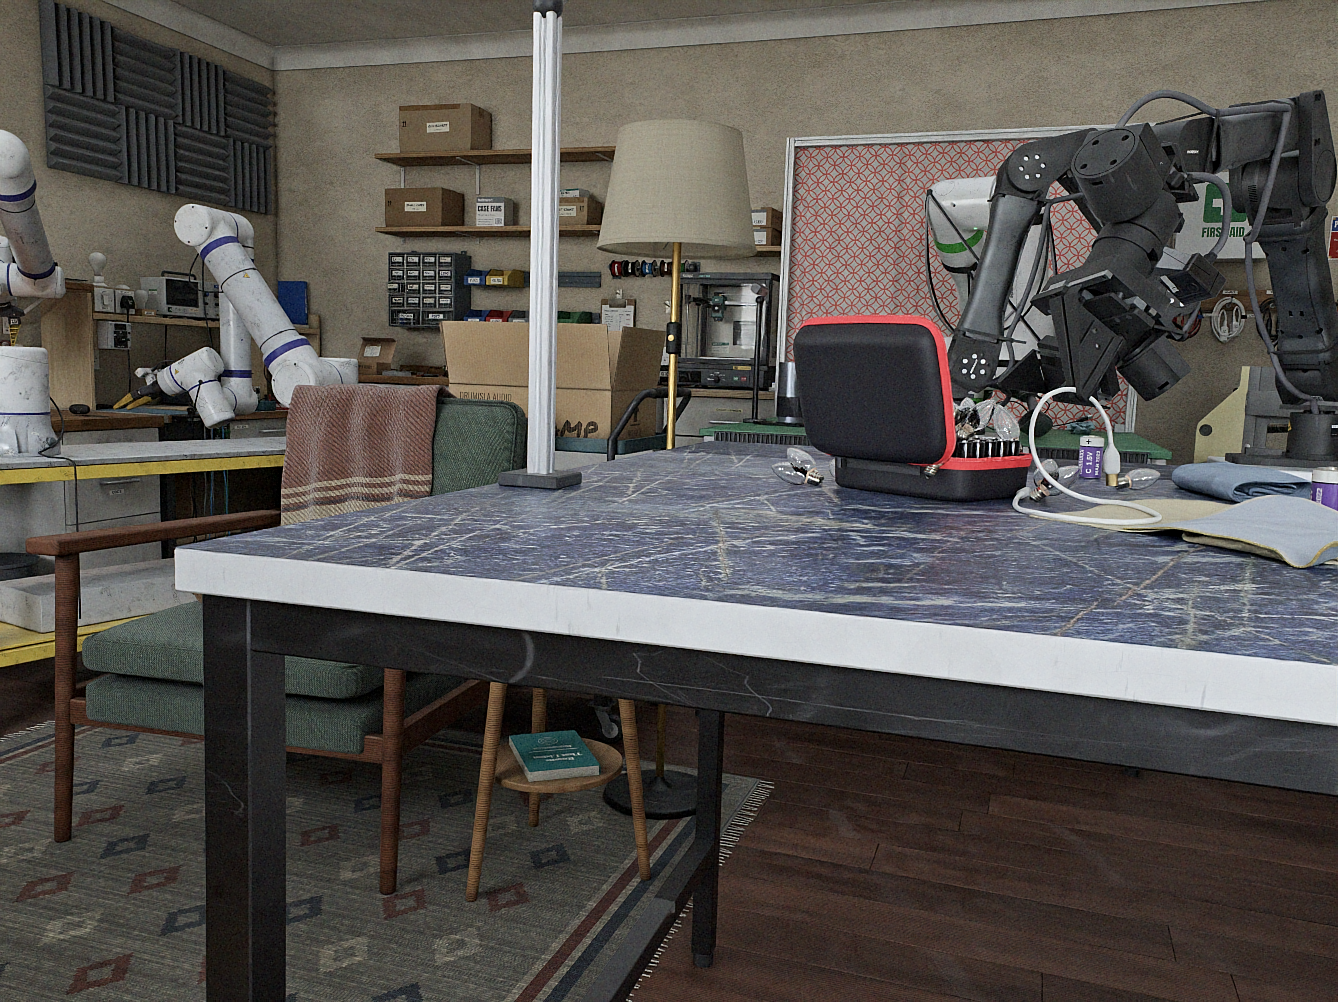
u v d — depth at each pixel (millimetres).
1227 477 1082
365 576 597
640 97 4643
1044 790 2593
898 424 966
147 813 2295
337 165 5163
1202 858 2261
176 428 4014
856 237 3723
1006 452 1033
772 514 865
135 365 4557
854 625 516
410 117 4783
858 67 4338
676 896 1564
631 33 4598
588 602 557
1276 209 1237
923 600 554
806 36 4386
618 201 2201
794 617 525
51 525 3587
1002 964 1823
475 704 2273
